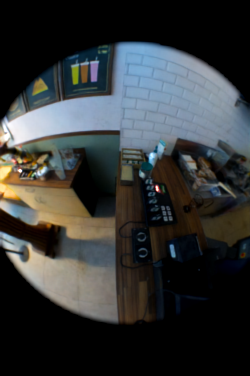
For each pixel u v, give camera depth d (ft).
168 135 2.867
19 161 2.333
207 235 4.274
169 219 1.715
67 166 2.679
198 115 2.180
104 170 4.033
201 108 1.961
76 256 3.199
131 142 3.087
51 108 1.739
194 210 2.003
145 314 0.589
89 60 0.938
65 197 2.750
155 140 3.036
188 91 1.630
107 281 2.689
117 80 1.521
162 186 2.260
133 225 1.698
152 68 1.251
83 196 3.285
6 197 2.808
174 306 0.524
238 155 2.108
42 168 2.138
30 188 2.276
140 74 1.405
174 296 0.644
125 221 1.735
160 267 1.038
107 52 0.836
